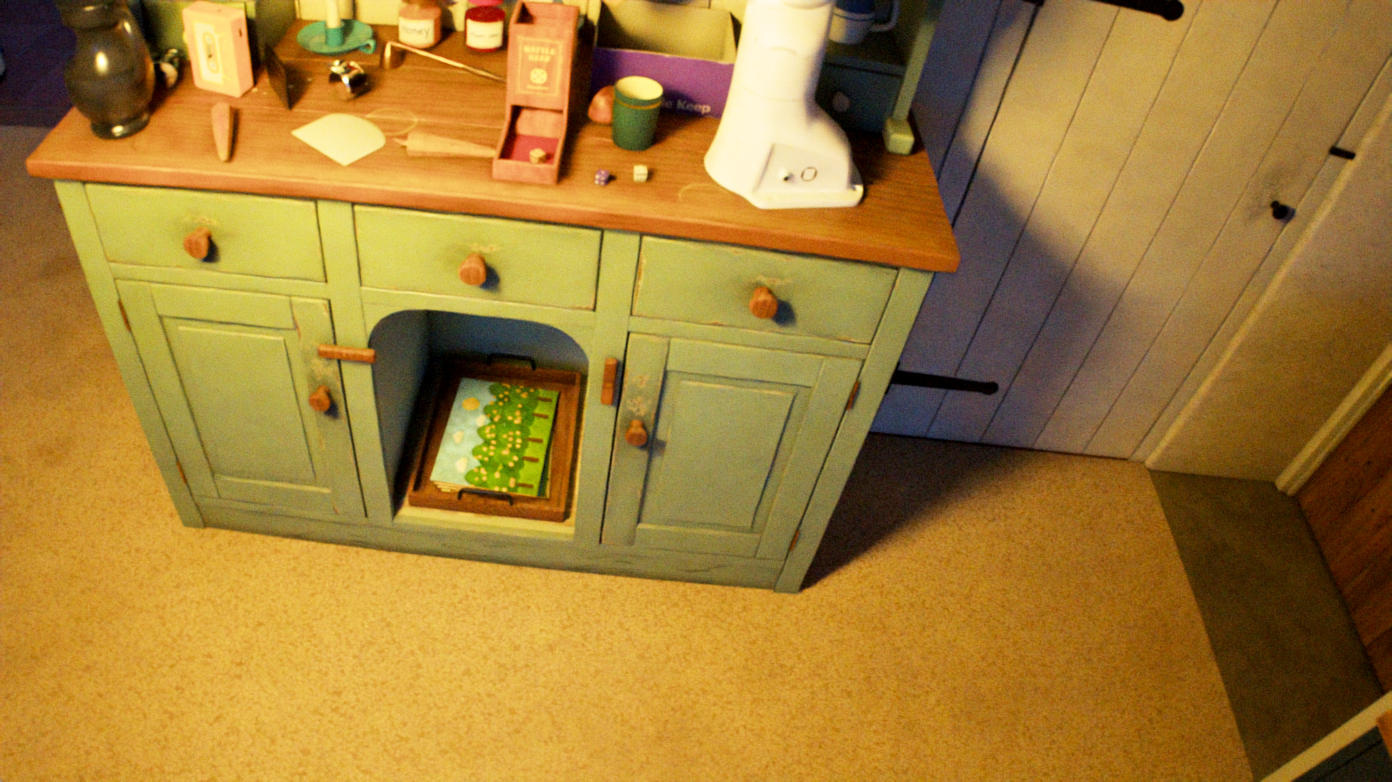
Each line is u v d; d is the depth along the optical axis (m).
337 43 1.385
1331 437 2.113
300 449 1.571
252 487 1.649
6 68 2.829
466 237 1.237
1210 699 1.806
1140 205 1.711
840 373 1.412
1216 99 1.532
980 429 2.188
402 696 1.597
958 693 1.756
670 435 1.526
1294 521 2.205
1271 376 2.010
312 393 1.430
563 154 1.255
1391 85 1.476
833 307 1.318
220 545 1.742
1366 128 1.546
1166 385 2.069
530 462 1.829
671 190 1.230
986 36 1.478
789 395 1.455
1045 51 1.491
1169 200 1.698
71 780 1.369
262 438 1.553
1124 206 1.714
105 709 1.468
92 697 1.478
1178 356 2.000
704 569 1.814
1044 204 1.720
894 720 1.700
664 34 1.470
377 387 1.540
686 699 1.678
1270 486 2.283
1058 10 1.435
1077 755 1.688
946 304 1.910
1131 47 1.474
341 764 1.491
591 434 1.523
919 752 1.660
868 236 1.223
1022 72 1.523
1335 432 2.099
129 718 1.467
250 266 1.273
